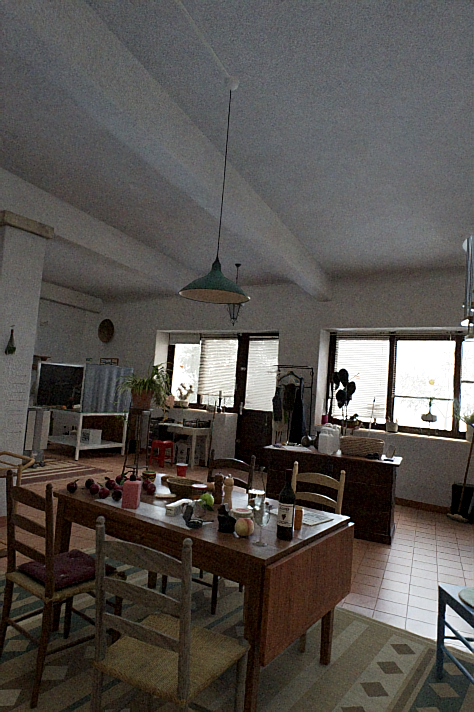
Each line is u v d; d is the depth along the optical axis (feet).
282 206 14.674
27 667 7.177
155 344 29.972
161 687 4.723
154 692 4.716
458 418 19.759
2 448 13.546
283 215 15.416
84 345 34.115
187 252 20.581
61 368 29.317
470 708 7.005
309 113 9.703
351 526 7.976
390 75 8.383
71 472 21.921
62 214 15.594
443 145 10.520
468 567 13.152
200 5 7.159
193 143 10.396
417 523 17.507
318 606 6.920
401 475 20.467
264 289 25.608
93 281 27.453
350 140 10.605
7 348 13.439
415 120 9.666
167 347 30.853
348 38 7.593
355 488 15.239
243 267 22.397
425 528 16.898
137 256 19.410
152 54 8.310
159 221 16.894
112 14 7.468
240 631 8.722
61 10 6.821
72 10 7.014
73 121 10.694
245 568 6.083
